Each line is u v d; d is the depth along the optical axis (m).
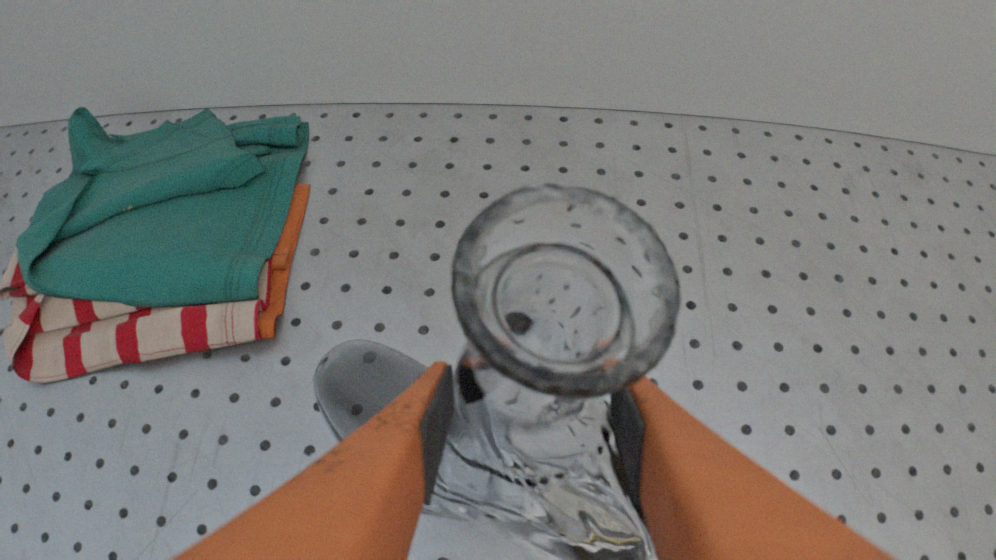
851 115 0.430
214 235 0.377
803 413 0.326
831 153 0.432
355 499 0.085
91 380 0.358
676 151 0.435
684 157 0.432
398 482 0.097
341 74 0.452
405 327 0.367
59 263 0.352
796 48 0.391
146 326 0.350
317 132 0.460
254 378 0.353
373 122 0.463
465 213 0.411
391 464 0.098
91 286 0.345
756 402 0.332
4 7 0.393
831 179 0.418
